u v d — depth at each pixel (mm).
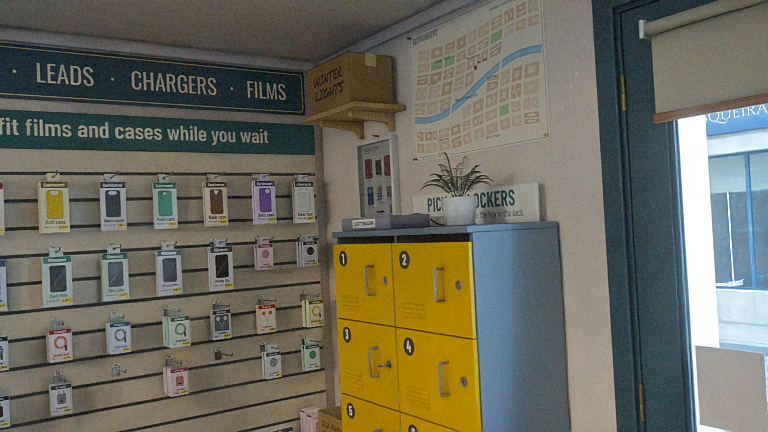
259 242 2924
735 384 1625
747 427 1604
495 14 2223
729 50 1578
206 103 2865
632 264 1826
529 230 1946
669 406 1751
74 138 2552
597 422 1935
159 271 2655
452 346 1878
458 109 2387
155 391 2683
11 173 2443
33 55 2499
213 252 2752
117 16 2421
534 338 1937
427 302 1965
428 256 1955
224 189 2816
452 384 1883
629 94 1822
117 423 2597
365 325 2242
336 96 2627
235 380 2873
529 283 1936
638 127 1803
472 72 2322
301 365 3052
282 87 3072
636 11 1798
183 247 2784
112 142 2629
